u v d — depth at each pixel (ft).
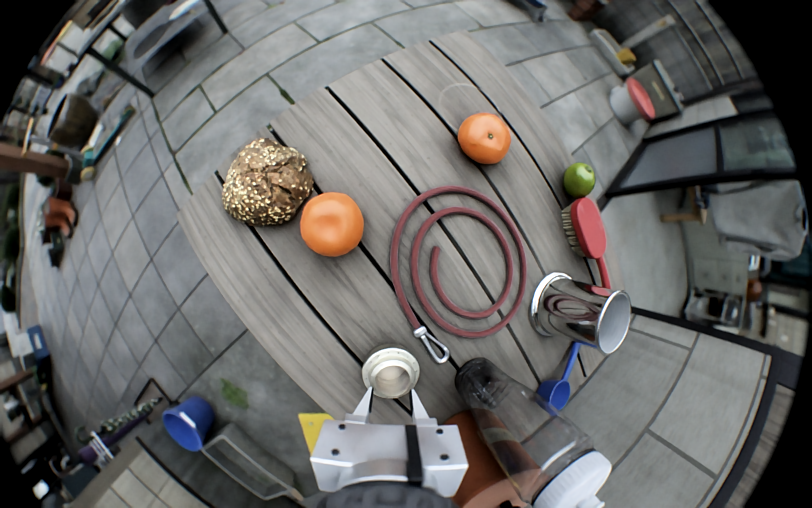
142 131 2.291
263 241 0.952
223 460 2.836
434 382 1.047
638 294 3.750
